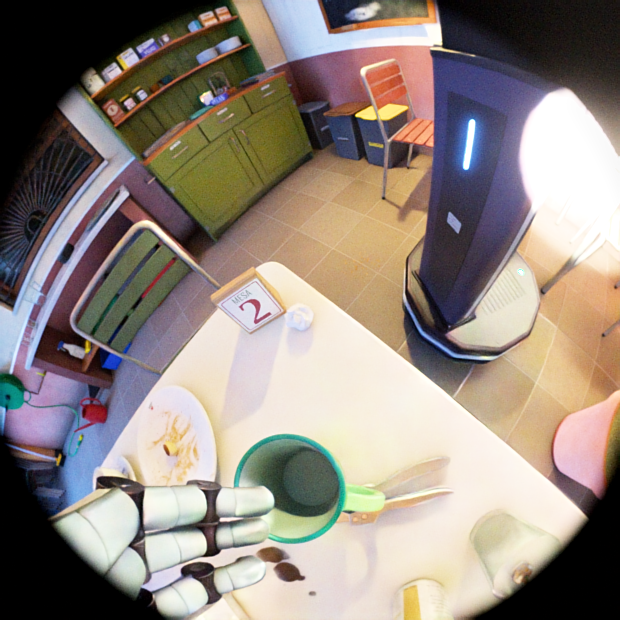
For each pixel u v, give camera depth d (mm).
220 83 1141
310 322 299
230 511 60
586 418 413
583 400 568
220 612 124
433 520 172
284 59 1280
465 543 145
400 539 172
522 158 183
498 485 164
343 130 1433
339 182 1585
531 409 676
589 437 346
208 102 1129
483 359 704
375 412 246
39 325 795
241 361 325
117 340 602
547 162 163
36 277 884
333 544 188
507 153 202
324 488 214
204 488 59
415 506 186
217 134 1150
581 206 737
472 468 185
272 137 1439
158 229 538
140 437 300
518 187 221
